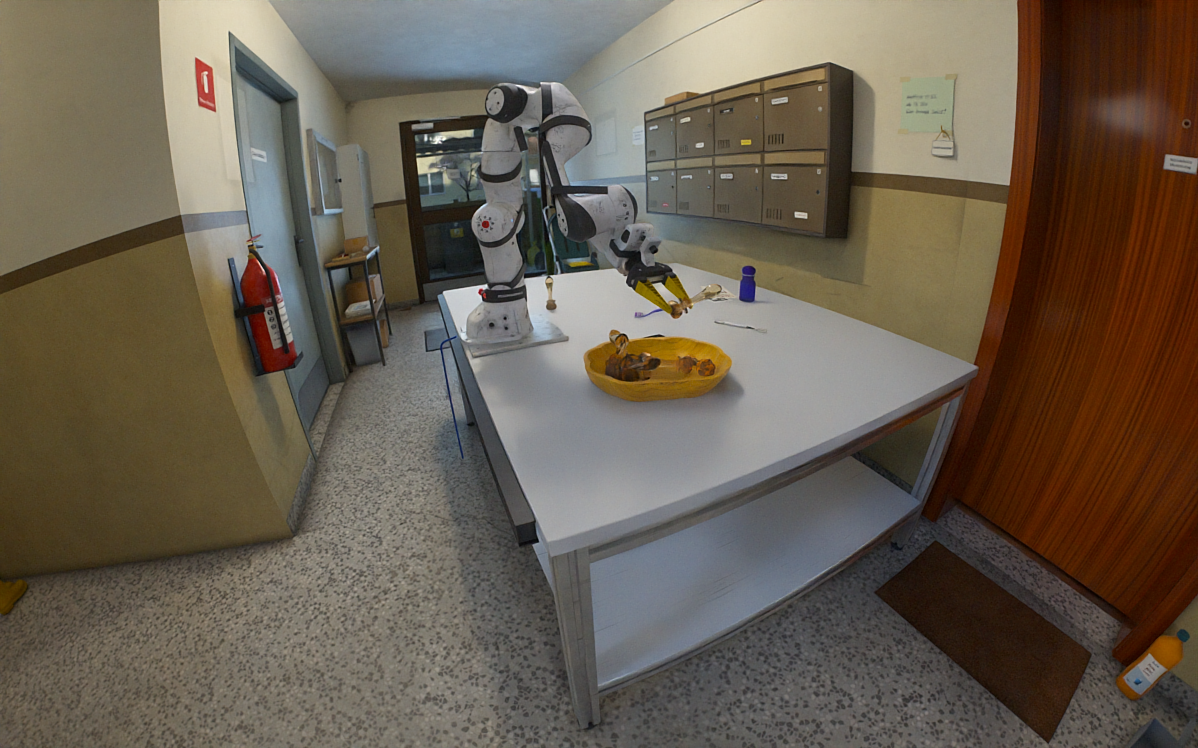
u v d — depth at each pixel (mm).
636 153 3054
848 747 720
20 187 611
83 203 743
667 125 2340
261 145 1741
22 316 734
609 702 923
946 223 1138
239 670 887
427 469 1888
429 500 1687
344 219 3417
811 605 1133
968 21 804
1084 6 559
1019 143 812
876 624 1023
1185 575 489
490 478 1826
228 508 1292
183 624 980
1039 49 648
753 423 779
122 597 1005
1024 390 1120
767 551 1077
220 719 736
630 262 933
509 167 1057
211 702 772
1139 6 422
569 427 797
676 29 2181
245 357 1326
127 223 837
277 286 1355
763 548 1089
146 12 619
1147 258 650
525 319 1255
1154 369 678
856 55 1232
